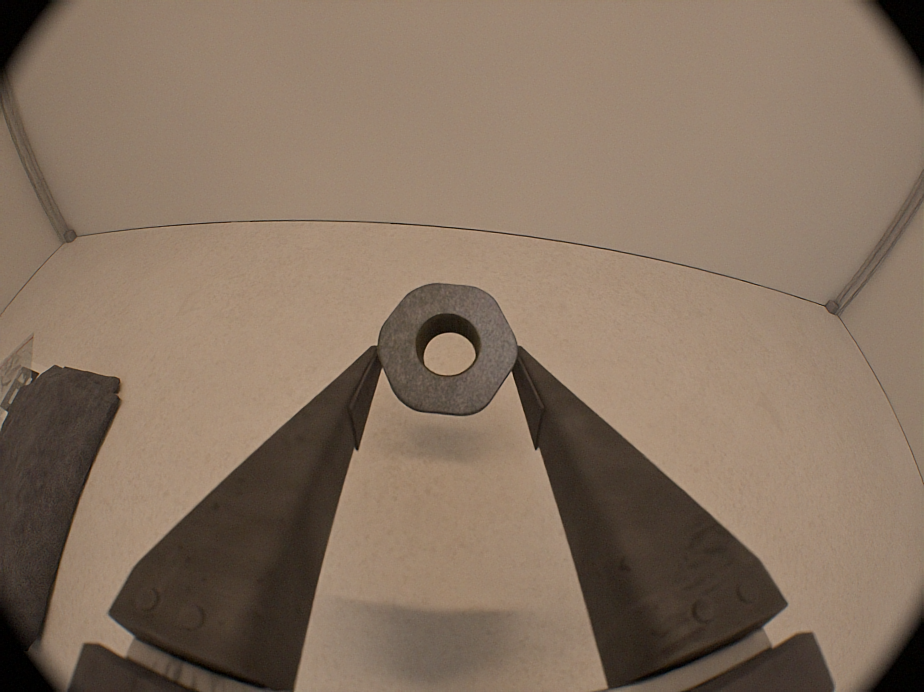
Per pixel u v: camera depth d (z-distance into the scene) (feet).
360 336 0.868
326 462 0.261
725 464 0.697
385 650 0.428
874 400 0.879
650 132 0.885
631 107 0.834
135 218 1.135
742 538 0.566
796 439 0.746
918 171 0.558
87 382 0.586
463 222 1.220
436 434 0.715
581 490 0.236
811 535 0.543
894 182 0.668
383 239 1.157
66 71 0.500
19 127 0.546
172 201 1.097
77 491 0.442
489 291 1.023
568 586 0.524
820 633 0.358
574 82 0.803
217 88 0.776
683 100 0.777
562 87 0.820
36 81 0.450
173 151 0.924
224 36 0.642
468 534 0.584
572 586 0.524
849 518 0.552
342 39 0.717
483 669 0.419
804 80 0.576
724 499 0.635
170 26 0.556
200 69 0.708
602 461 0.252
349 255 1.085
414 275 1.041
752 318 1.108
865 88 0.470
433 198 1.148
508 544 0.575
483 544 0.573
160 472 0.556
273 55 0.727
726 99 0.733
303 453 0.253
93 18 0.399
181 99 0.774
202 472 0.581
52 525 0.346
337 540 0.548
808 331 1.122
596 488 0.227
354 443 0.348
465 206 1.168
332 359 0.813
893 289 0.877
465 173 1.070
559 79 0.802
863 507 0.566
